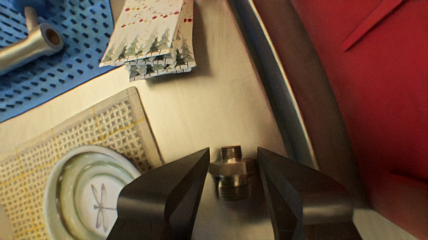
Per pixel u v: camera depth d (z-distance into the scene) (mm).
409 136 88
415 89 77
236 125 151
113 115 157
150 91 159
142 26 136
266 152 124
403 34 74
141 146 152
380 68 94
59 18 174
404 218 108
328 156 161
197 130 153
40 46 143
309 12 146
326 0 117
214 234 144
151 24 135
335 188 69
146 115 158
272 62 160
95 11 170
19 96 170
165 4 146
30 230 155
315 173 85
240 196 123
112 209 141
